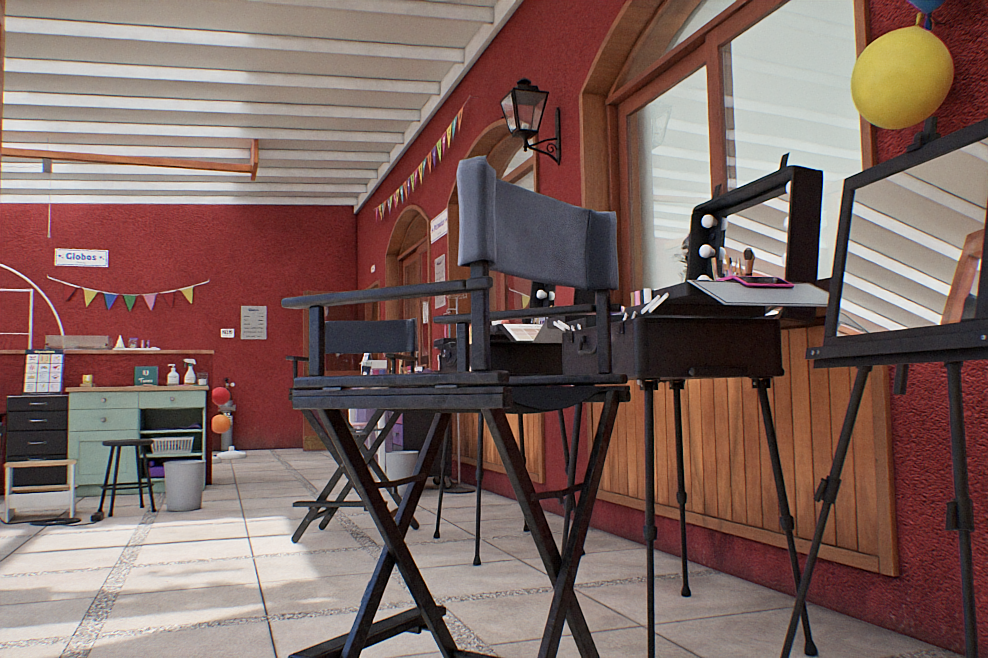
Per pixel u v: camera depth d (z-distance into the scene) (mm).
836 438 2568
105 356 6416
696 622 2491
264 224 11037
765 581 2915
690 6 3924
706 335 2206
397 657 2210
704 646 2258
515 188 1543
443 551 3671
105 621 2612
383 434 4298
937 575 2221
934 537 2231
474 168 1353
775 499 2846
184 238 10685
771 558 2885
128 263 10437
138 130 7555
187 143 8272
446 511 4904
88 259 10283
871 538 2427
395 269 9433
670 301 2082
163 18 5522
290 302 1570
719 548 3183
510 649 2262
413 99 7443
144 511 5123
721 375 2175
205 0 5087
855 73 2153
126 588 3058
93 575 3291
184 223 10699
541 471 4867
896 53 2053
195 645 2344
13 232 10030
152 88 6749
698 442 3303
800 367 2730
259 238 11001
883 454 2377
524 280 7483
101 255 10336
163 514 4972
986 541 2080
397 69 6705
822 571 2642
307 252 11200
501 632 2422
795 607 1670
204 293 10715
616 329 2277
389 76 6846
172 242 10632
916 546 2288
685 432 3395
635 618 2546
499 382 1320
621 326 2232
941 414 2213
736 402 3064
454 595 2876
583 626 1604
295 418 10980
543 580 3081
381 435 4299
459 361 1977
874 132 2441
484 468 5966
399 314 9378
